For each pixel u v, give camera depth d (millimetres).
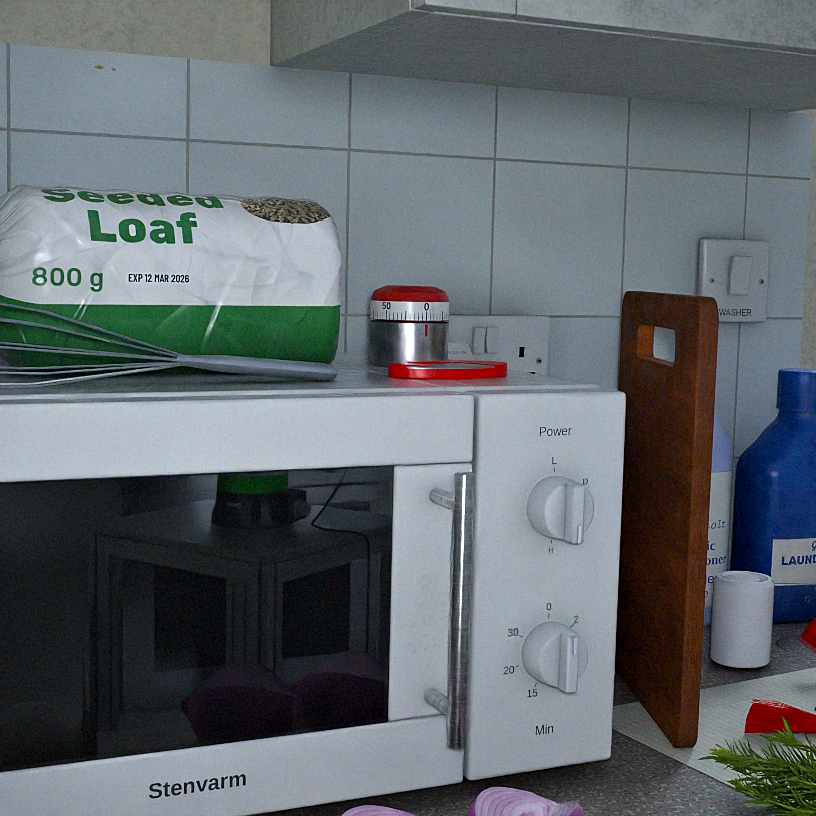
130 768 764
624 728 1008
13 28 1080
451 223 1253
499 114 1261
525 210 1284
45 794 745
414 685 835
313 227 928
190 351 892
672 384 987
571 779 906
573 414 862
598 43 1008
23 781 740
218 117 1150
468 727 858
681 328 965
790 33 1006
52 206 851
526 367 1261
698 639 948
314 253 923
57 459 728
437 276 1253
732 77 1165
